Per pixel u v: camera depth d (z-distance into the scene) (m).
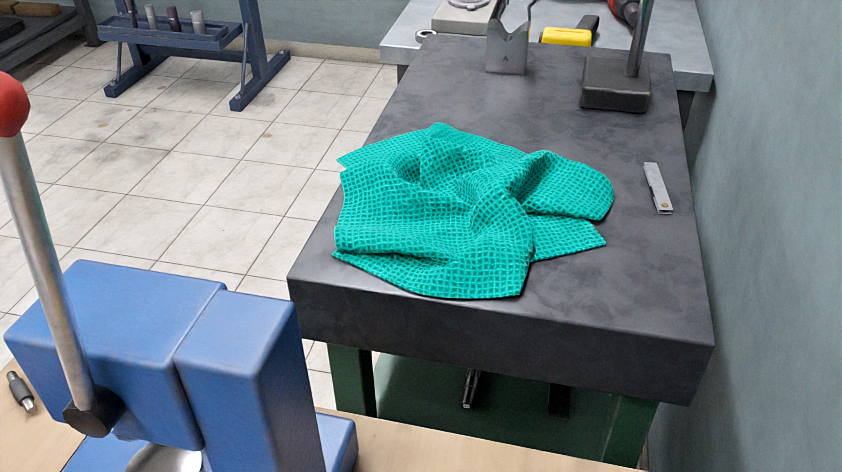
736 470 0.841
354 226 0.686
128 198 2.281
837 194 0.660
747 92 1.034
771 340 0.783
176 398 0.304
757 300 0.852
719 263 1.056
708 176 1.212
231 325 0.309
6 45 2.883
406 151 0.803
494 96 0.921
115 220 2.183
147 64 3.059
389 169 0.699
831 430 0.603
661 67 0.991
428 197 0.685
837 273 0.635
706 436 0.993
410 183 0.691
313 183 2.344
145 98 2.874
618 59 0.939
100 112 2.777
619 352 0.590
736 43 1.145
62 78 3.040
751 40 1.053
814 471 0.625
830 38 0.734
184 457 0.427
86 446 0.440
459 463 0.472
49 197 2.290
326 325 0.662
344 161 0.789
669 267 0.636
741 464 0.826
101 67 3.131
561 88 0.939
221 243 2.083
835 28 0.724
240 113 2.759
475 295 0.602
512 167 0.680
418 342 0.645
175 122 2.703
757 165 0.931
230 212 2.212
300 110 2.775
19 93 0.197
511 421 0.897
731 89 1.135
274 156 2.489
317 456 0.394
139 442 0.443
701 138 1.316
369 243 0.638
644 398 0.620
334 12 3.026
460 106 0.899
